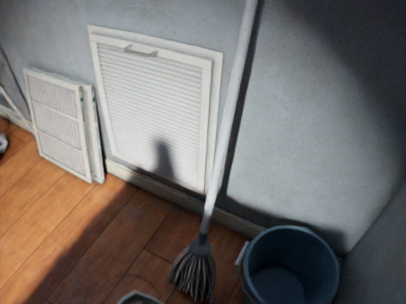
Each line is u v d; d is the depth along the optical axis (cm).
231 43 72.8
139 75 92.8
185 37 77.7
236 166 100.2
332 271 85.5
